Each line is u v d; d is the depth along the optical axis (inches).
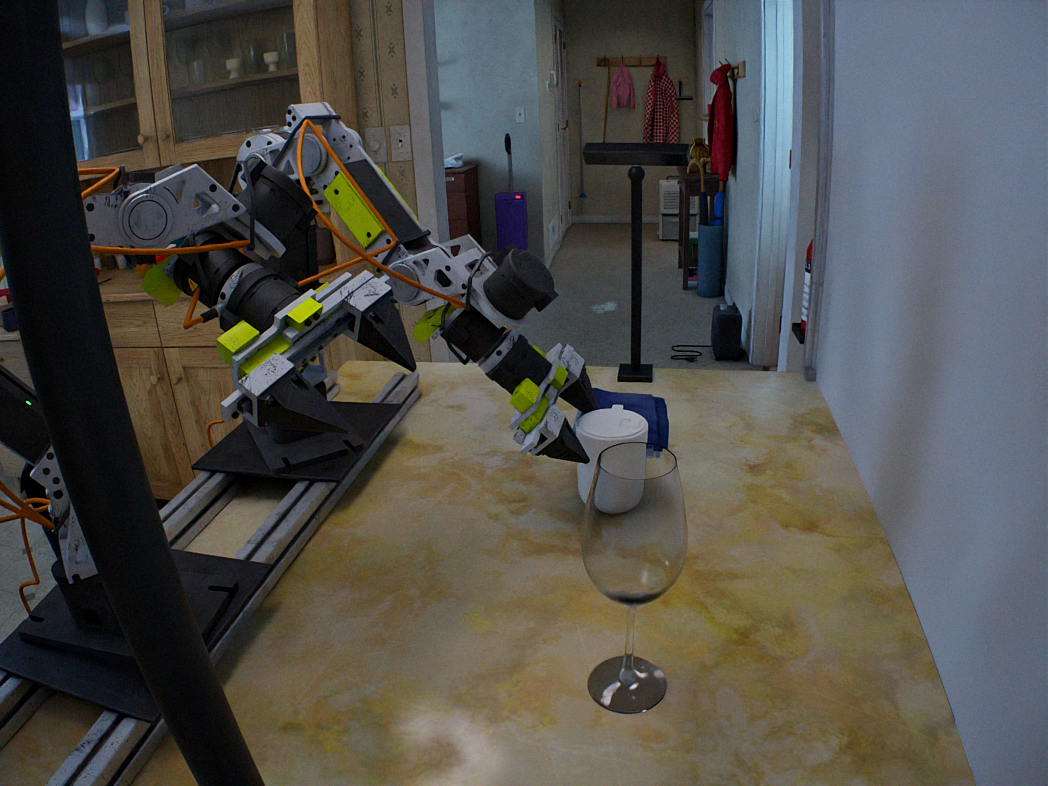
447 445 40.71
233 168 88.29
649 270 211.03
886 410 30.94
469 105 196.89
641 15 252.53
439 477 37.36
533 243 210.70
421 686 23.73
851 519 31.43
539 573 29.49
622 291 190.51
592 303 181.14
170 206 20.47
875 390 32.80
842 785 18.39
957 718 19.66
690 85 260.61
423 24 77.76
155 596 5.54
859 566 28.17
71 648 22.30
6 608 74.32
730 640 24.96
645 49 257.76
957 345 22.71
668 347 148.85
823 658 23.54
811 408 42.72
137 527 5.31
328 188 30.02
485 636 26.05
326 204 88.64
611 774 19.89
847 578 27.54
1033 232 16.82
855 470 35.48
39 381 4.63
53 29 3.95
